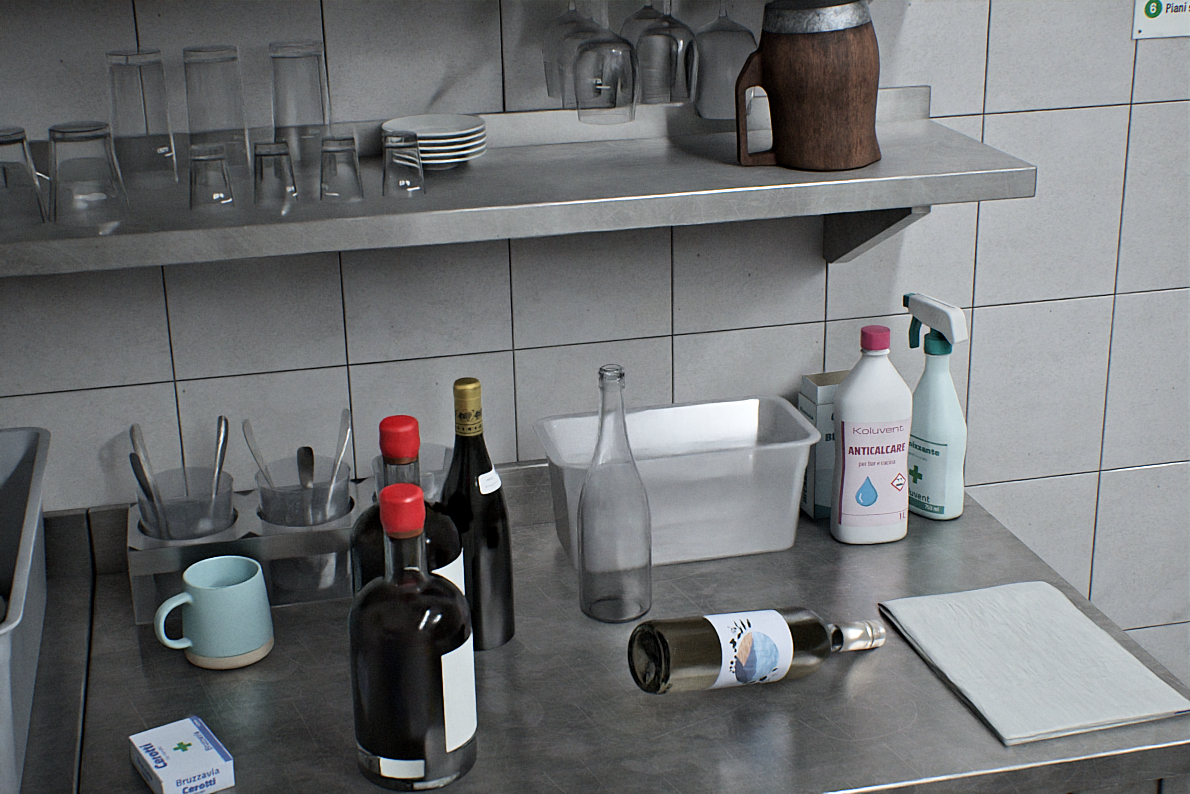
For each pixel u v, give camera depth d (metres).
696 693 1.784
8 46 1.889
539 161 1.957
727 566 2.066
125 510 2.063
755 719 1.733
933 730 1.708
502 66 2.023
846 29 1.824
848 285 2.215
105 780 1.651
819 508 2.189
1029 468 2.368
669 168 1.910
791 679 1.808
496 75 2.023
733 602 1.977
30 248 1.664
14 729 1.584
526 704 1.770
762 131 2.094
